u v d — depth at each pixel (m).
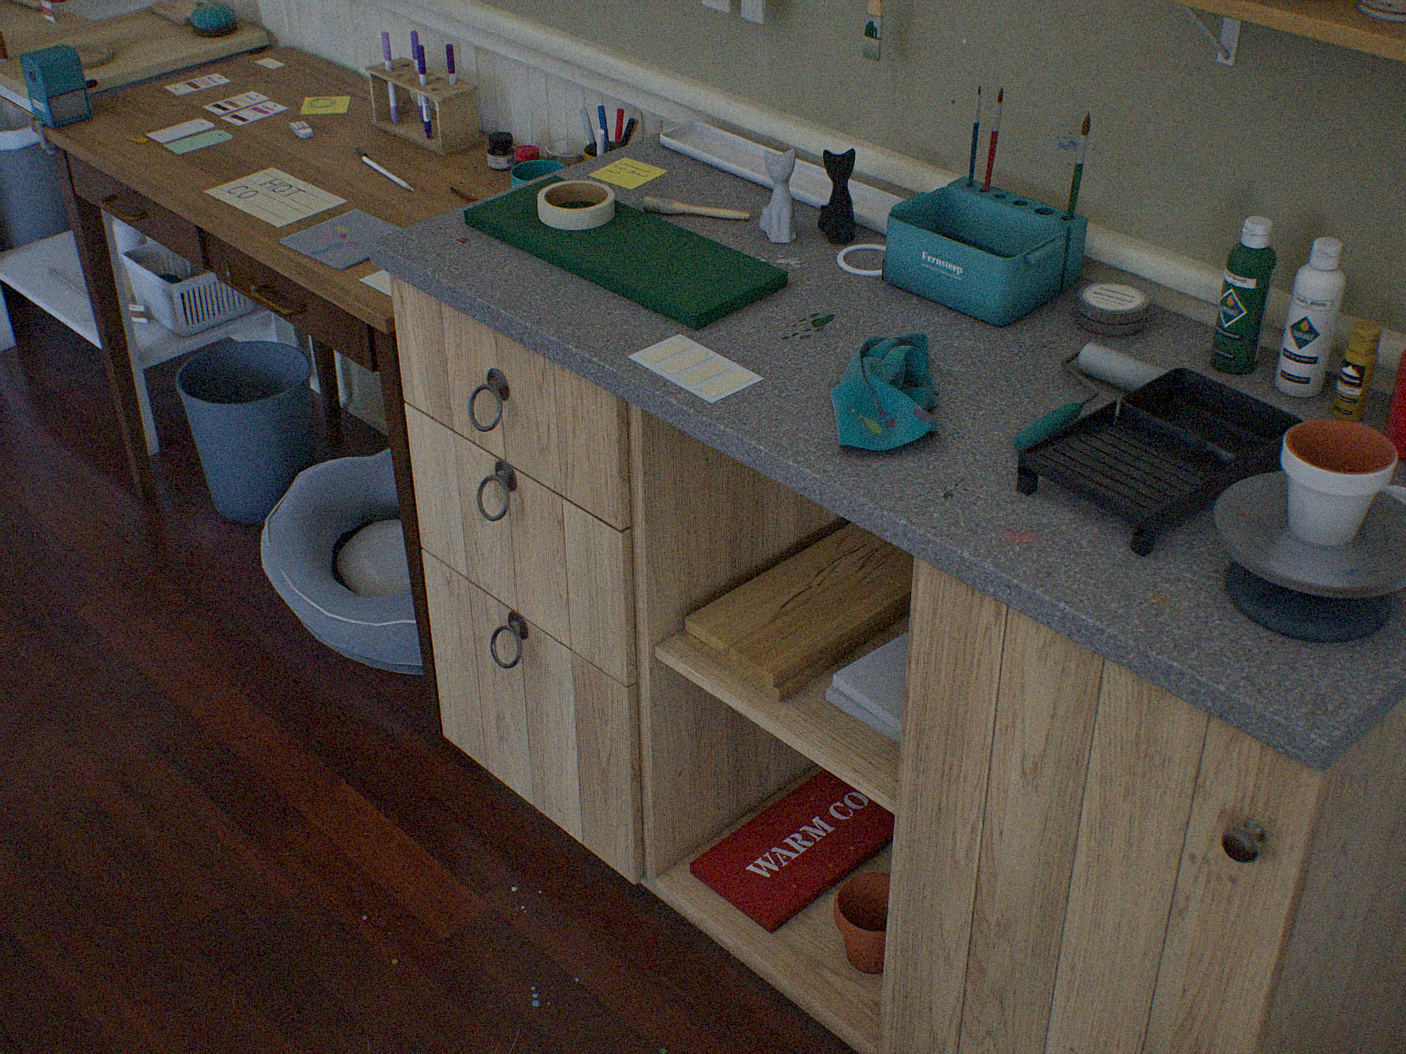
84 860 2.536
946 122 2.161
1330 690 1.436
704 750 2.318
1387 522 1.508
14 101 3.205
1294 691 1.435
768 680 2.046
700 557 2.139
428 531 2.395
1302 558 1.465
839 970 2.222
